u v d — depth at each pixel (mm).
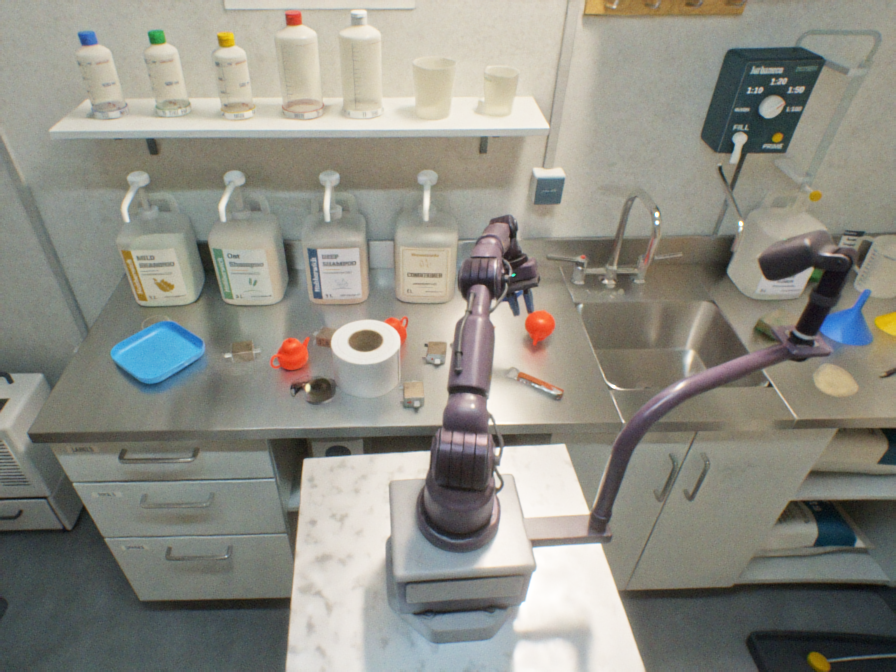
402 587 876
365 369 1280
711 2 1342
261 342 1486
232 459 1367
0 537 2069
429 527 883
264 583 1716
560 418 1294
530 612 991
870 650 1803
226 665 1751
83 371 1400
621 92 1474
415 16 1354
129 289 1659
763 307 1612
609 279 1684
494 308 943
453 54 1407
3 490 1894
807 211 1699
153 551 1595
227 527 1535
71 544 2049
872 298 1647
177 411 1304
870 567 1875
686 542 1644
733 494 1509
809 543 1826
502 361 1437
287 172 1577
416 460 1232
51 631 1824
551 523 920
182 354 1446
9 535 2075
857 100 1508
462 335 889
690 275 1730
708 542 1648
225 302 1615
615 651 943
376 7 1338
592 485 1468
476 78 1443
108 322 1544
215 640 1806
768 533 1791
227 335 1507
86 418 1286
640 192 1454
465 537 870
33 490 1899
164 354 1445
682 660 1770
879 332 1531
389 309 1597
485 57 1413
